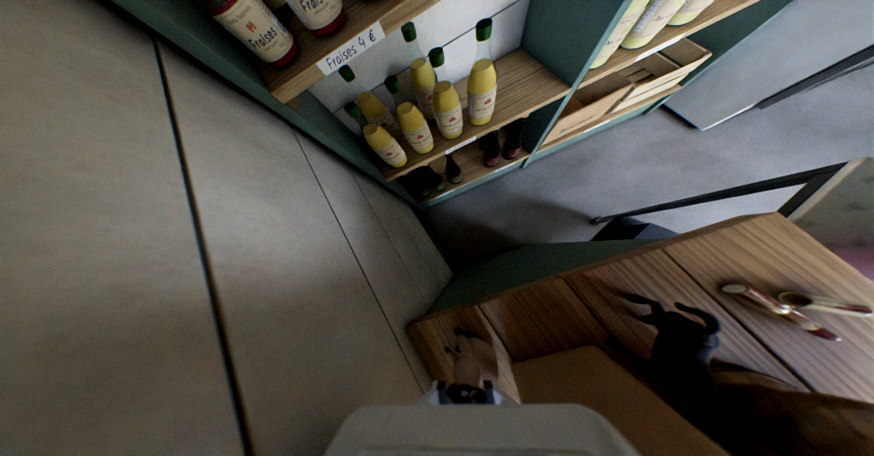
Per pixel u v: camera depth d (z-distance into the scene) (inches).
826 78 23.91
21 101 4.46
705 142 36.93
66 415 2.93
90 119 5.31
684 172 37.06
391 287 13.68
